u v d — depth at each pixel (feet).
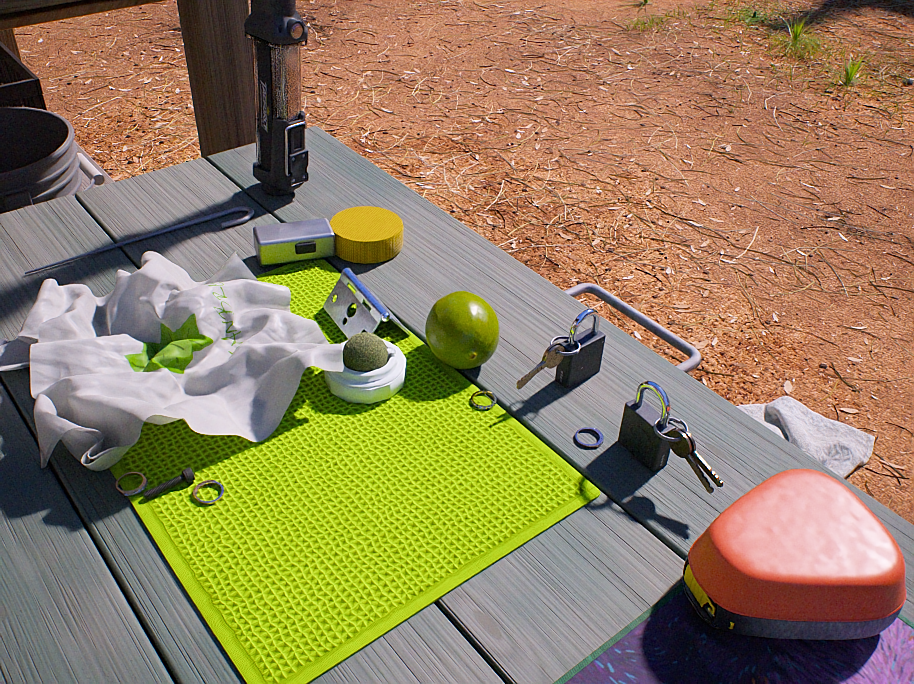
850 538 1.759
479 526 2.000
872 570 1.699
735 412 2.335
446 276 2.808
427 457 2.167
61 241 2.916
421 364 2.448
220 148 3.978
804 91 9.035
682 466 2.175
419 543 1.958
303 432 2.225
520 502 2.060
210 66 3.751
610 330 2.605
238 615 1.802
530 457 2.176
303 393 2.341
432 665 1.733
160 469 2.114
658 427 2.096
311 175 3.321
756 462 2.192
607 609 1.844
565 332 2.592
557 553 1.956
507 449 2.196
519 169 7.525
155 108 8.318
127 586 1.861
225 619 1.794
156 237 2.950
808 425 5.029
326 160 3.421
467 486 2.095
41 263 2.811
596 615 1.832
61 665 1.714
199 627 1.787
